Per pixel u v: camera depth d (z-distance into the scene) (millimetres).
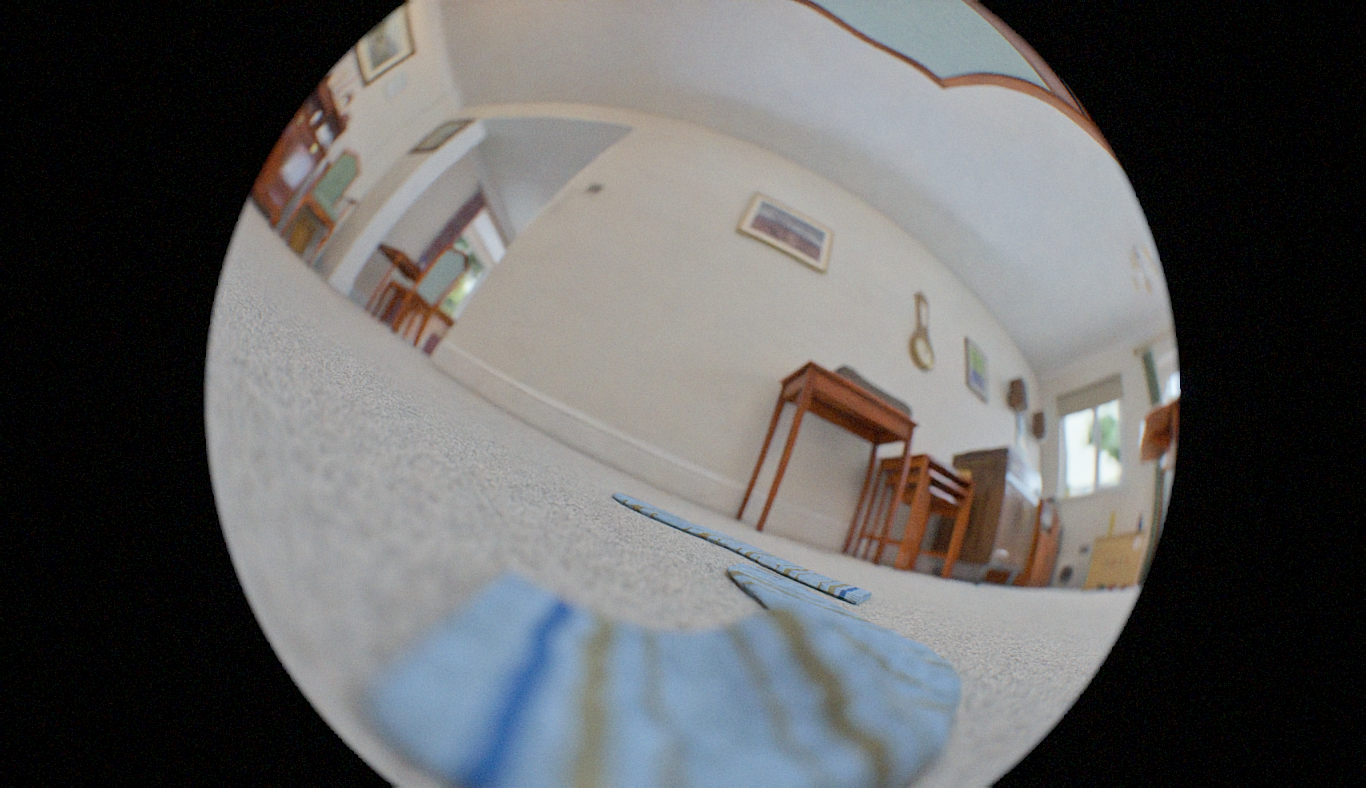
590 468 646
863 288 1562
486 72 1196
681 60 1204
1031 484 928
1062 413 1488
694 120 1729
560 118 1632
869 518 1242
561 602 66
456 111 1587
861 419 1243
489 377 1108
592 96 1625
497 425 489
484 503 124
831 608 156
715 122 1698
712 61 1169
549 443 757
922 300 1633
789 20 682
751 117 1560
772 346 1358
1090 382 1089
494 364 1141
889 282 1630
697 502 1133
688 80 1373
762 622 69
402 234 2087
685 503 918
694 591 146
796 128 1514
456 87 1270
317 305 203
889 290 1610
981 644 94
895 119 1064
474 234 3883
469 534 86
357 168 879
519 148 2317
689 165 1599
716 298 1371
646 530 264
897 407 1091
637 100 1632
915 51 168
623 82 1464
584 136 1810
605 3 678
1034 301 1412
